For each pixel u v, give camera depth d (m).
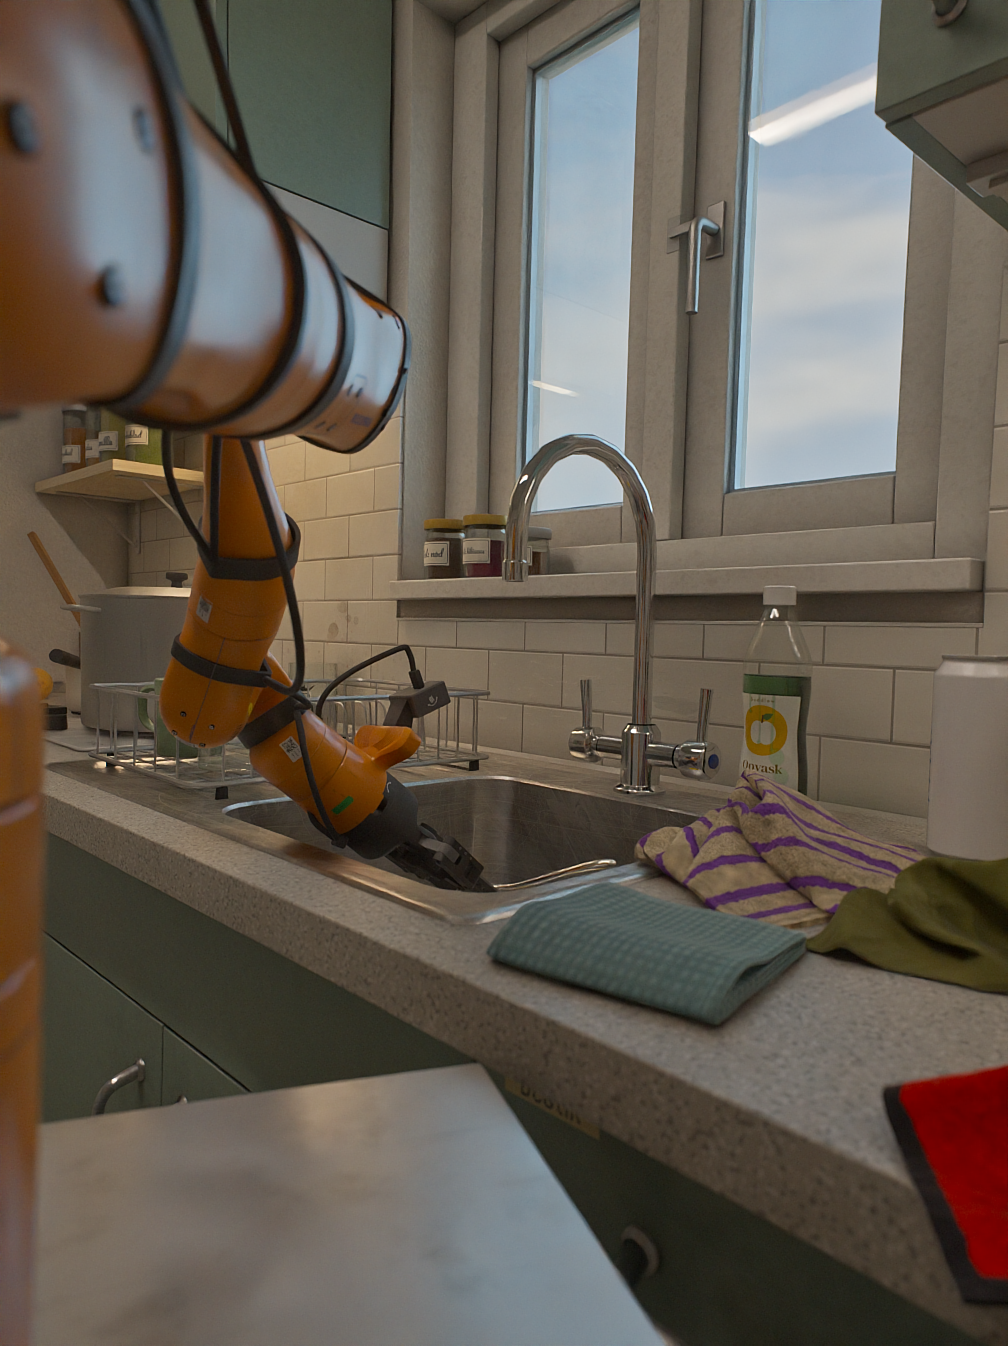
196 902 0.695
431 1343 0.269
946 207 1.006
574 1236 0.316
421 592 1.444
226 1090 0.748
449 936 0.534
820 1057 0.394
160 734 1.097
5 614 2.179
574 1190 0.470
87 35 0.153
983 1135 0.311
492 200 1.516
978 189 0.683
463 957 0.501
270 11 1.371
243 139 0.365
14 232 0.138
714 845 0.644
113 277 0.165
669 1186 0.426
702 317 1.232
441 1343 0.269
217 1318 0.277
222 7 1.324
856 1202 0.319
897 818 0.916
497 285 1.524
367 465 1.585
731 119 1.199
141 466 1.883
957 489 0.967
